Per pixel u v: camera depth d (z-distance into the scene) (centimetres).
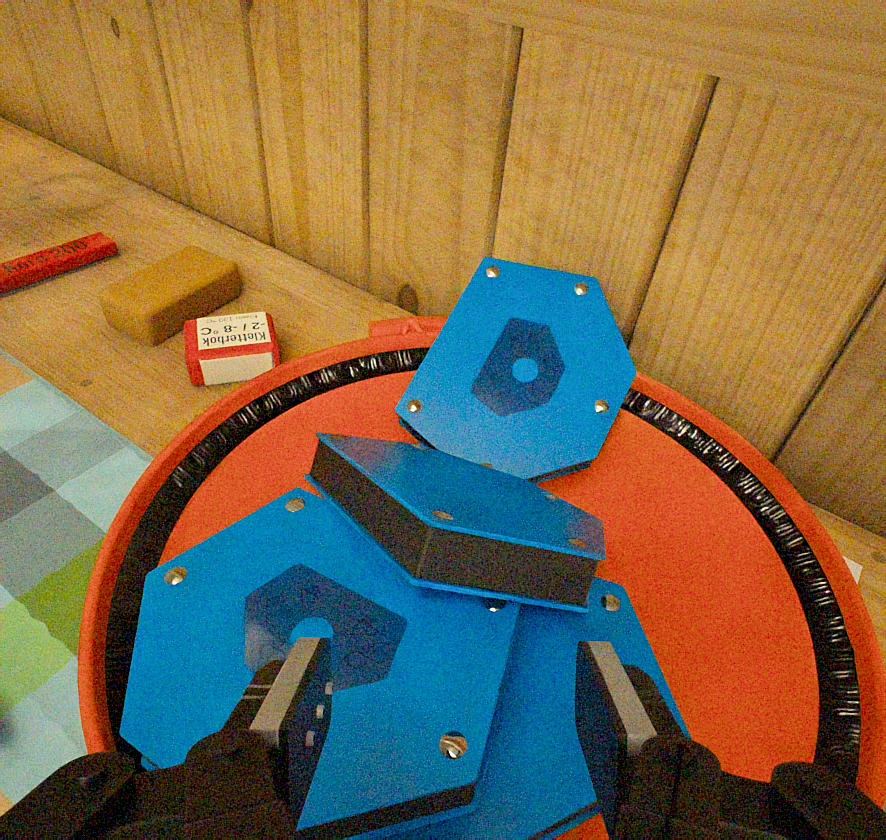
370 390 37.7
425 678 20.7
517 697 23.4
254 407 34.3
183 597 23.4
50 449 37.4
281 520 26.3
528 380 35.6
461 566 21.3
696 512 33.9
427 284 49.0
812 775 9.4
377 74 41.6
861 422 35.6
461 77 38.4
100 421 39.4
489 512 23.9
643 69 32.5
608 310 36.9
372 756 18.8
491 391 35.5
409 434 37.4
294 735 11.3
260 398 34.7
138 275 46.4
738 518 32.8
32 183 61.7
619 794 10.9
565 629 25.7
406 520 22.0
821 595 28.8
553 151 37.5
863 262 31.4
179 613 22.9
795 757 24.2
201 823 8.0
